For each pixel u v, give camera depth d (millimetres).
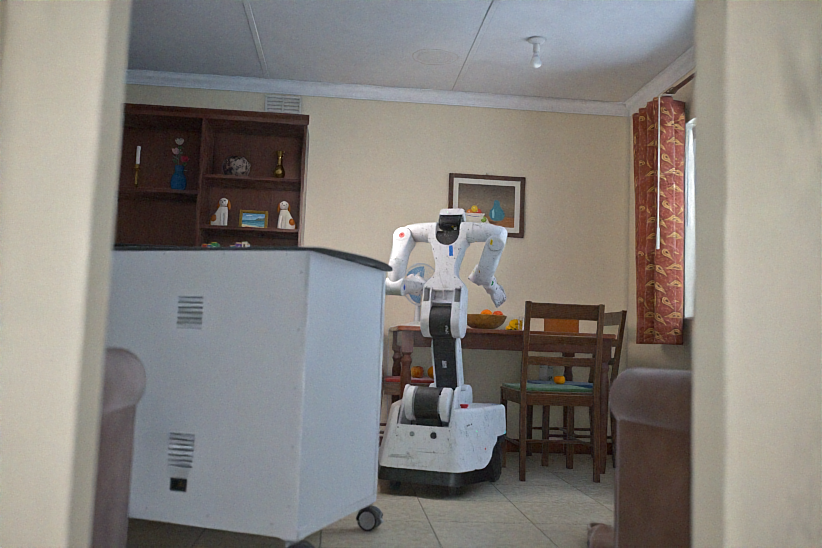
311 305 2310
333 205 4971
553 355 5012
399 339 4604
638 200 4485
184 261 2441
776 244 1272
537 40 4109
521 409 3929
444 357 3797
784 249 1272
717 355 1274
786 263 1270
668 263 4153
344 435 2547
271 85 4969
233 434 2324
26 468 1136
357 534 2695
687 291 4249
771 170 1283
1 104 1180
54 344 1155
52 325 1158
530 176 5106
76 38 1199
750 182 1277
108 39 1218
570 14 3817
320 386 2372
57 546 1130
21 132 1179
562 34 4065
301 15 3955
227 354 2358
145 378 2101
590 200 5128
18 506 1130
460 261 3843
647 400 2036
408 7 3810
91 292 1194
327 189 4976
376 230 4981
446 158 5065
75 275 1167
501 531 2820
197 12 3968
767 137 1287
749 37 1300
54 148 1181
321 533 2689
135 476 2419
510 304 5017
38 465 1138
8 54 1187
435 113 5086
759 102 1292
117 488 1938
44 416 1145
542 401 3961
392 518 2958
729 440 1235
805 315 1265
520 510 3191
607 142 5174
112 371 1823
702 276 1340
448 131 5083
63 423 1146
